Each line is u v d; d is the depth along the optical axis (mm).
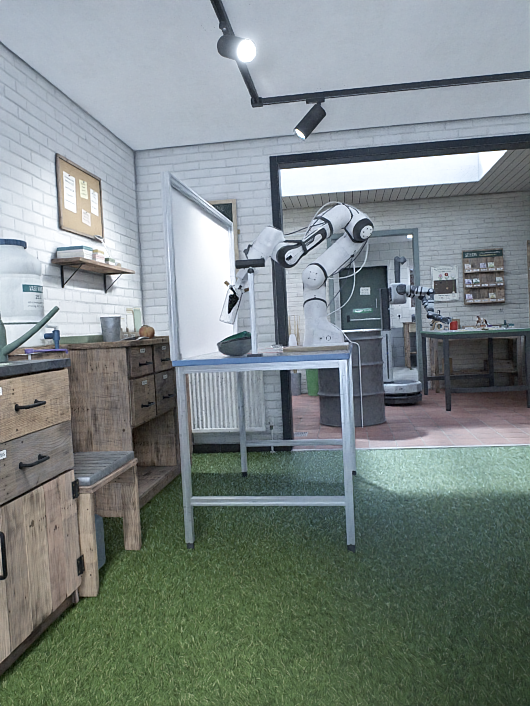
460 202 7838
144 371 3212
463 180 7104
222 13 2593
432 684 1519
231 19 2712
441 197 7872
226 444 4572
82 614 2006
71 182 3463
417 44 3049
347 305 12597
